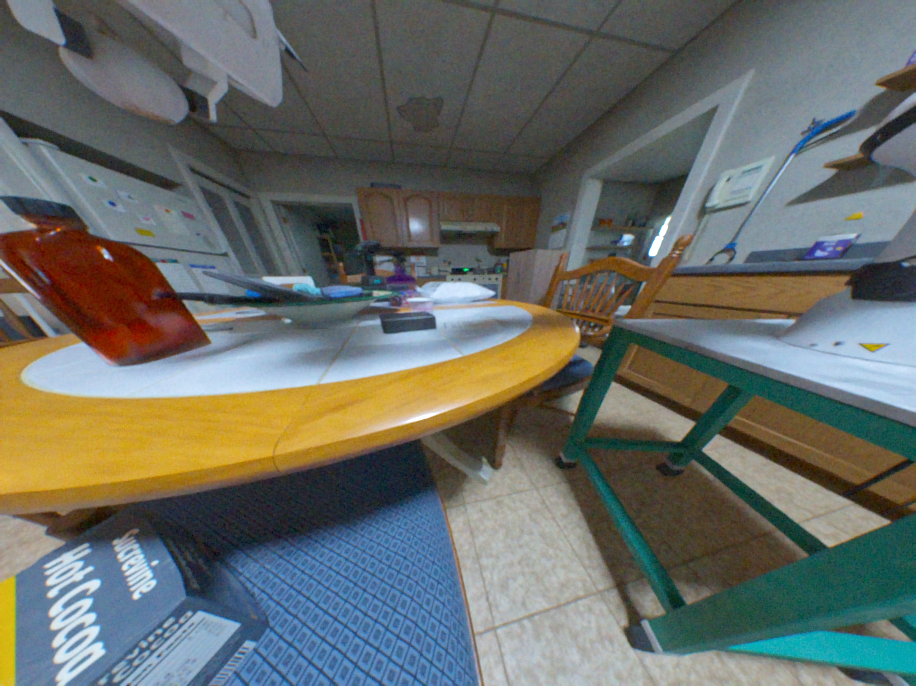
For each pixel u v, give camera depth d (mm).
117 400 165
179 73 1326
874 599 164
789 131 938
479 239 2978
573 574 481
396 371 209
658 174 2591
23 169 880
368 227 2397
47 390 184
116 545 153
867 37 765
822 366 222
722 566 490
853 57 792
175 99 152
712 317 832
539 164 2483
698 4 1032
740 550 518
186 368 225
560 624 413
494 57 1263
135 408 154
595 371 542
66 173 974
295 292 404
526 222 2707
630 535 421
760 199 1020
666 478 703
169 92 148
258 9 163
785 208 973
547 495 656
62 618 120
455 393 166
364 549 234
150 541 155
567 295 887
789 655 287
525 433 916
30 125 948
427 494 300
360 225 2608
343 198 2445
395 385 180
